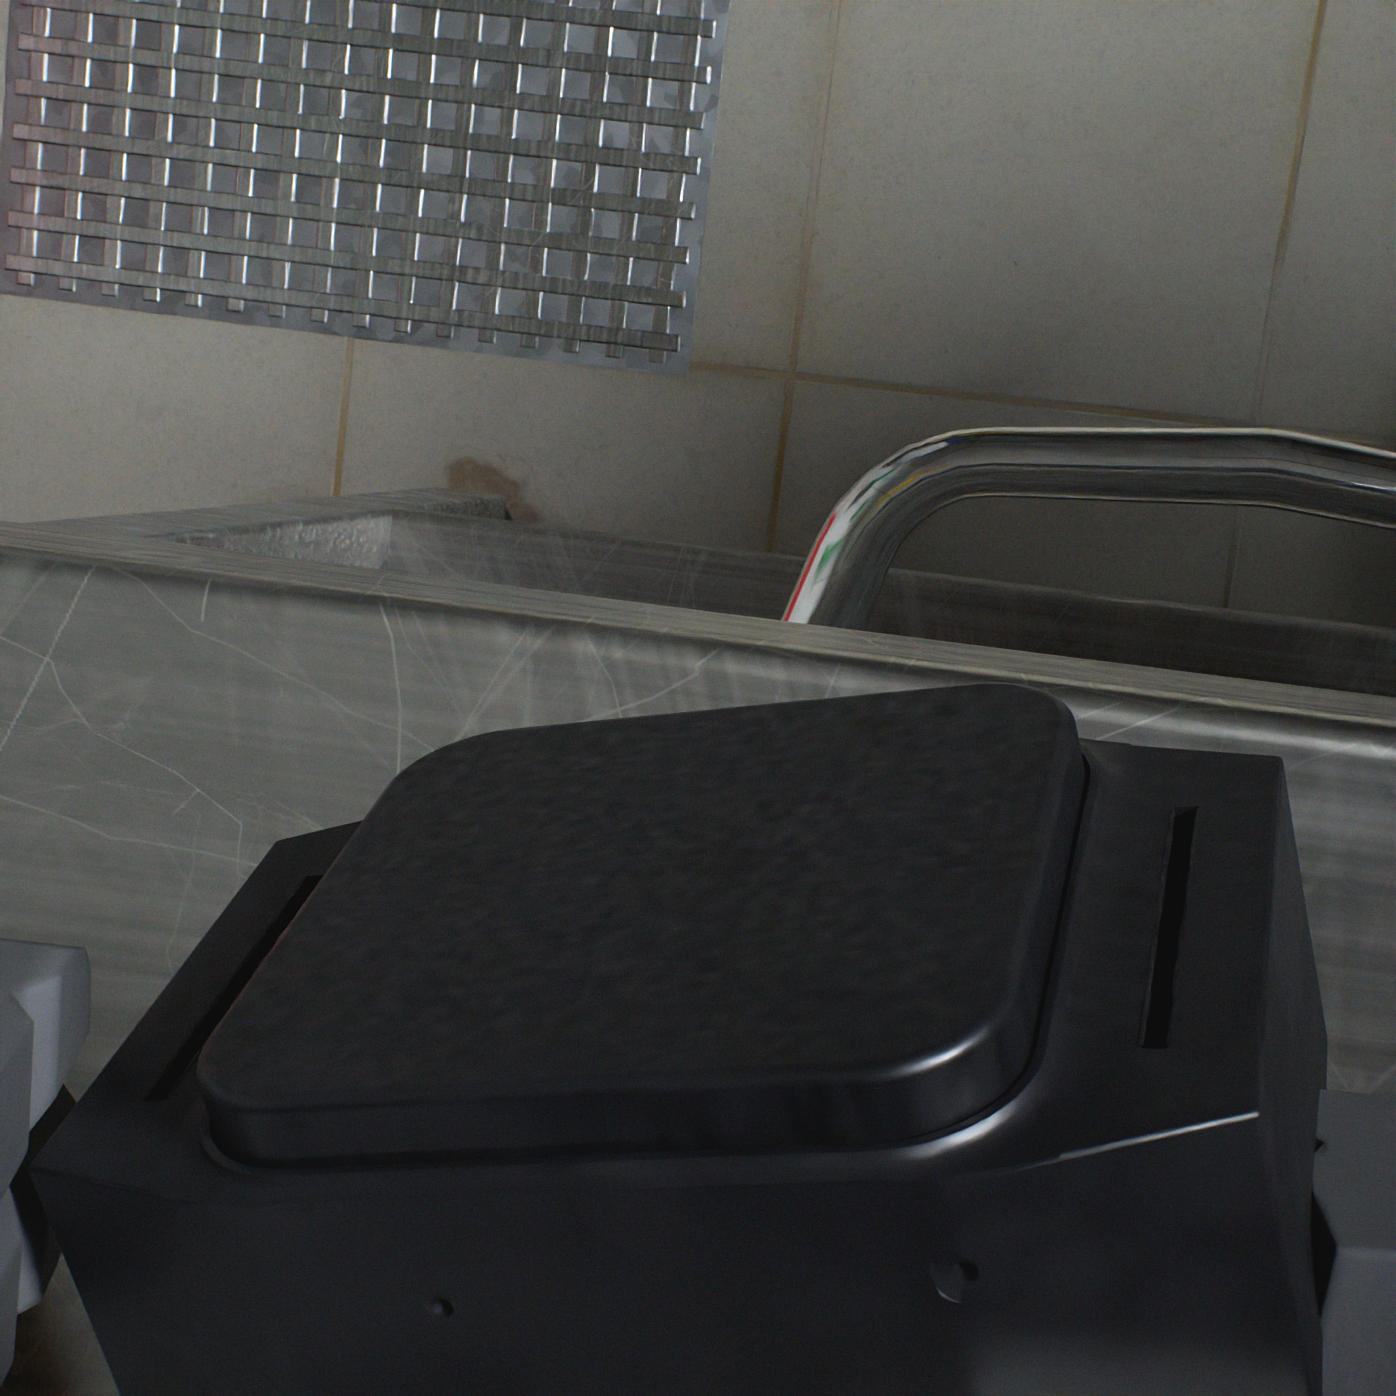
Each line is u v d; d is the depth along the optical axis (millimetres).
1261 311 1094
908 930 103
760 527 1136
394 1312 105
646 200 1124
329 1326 106
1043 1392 99
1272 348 1095
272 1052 106
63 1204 111
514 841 119
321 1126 103
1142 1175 95
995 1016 97
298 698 281
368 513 900
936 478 363
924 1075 95
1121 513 1112
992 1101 97
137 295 1164
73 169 1160
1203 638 891
